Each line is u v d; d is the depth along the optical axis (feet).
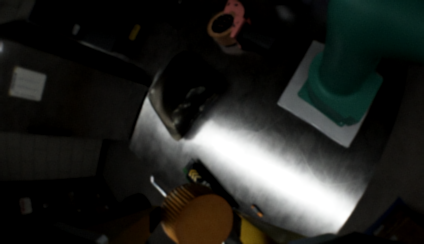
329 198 1.061
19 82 1.958
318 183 1.112
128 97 5.141
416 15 0.205
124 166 6.760
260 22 1.421
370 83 0.774
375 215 2.830
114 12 3.363
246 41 1.466
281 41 1.322
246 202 1.332
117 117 5.080
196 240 0.370
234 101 1.462
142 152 1.931
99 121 4.524
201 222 0.385
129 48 4.191
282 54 1.312
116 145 7.191
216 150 1.494
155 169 1.807
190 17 1.825
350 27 0.353
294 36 1.275
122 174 6.809
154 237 5.689
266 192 1.272
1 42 1.177
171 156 1.714
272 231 0.260
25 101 2.251
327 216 1.047
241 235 0.366
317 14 1.190
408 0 0.202
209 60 1.620
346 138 1.020
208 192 0.423
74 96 3.493
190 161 1.511
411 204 2.394
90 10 3.017
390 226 2.334
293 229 1.143
